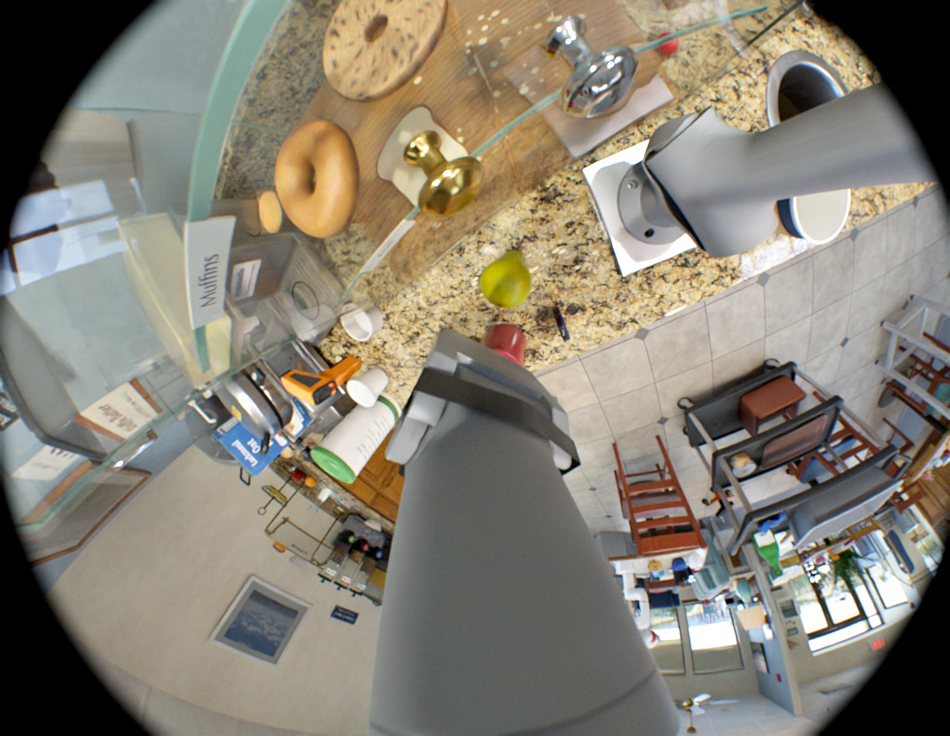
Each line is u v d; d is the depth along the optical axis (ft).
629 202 0.631
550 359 1.164
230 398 1.054
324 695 2.271
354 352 1.519
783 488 4.580
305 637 2.962
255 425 1.164
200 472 3.000
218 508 3.033
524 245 0.888
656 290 0.834
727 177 0.262
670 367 3.796
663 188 0.474
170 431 1.942
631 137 0.550
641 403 4.416
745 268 0.644
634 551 9.367
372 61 0.239
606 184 0.654
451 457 0.202
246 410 1.079
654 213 0.560
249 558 3.076
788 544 6.851
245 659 1.738
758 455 2.479
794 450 2.184
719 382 3.614
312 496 4.914
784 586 5.542
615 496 6.610
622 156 0.581
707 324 3.150
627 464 5.591
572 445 0.319
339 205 0.442
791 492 4.571
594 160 0.637
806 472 2.449
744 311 2.784
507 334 0.989
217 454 1.586
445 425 0.246
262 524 3.673
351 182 0.423
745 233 0.325
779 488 4.632
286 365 1.681
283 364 1.689
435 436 0.243
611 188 0.657
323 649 3.056
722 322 3.032
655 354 3.754
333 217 0.459
